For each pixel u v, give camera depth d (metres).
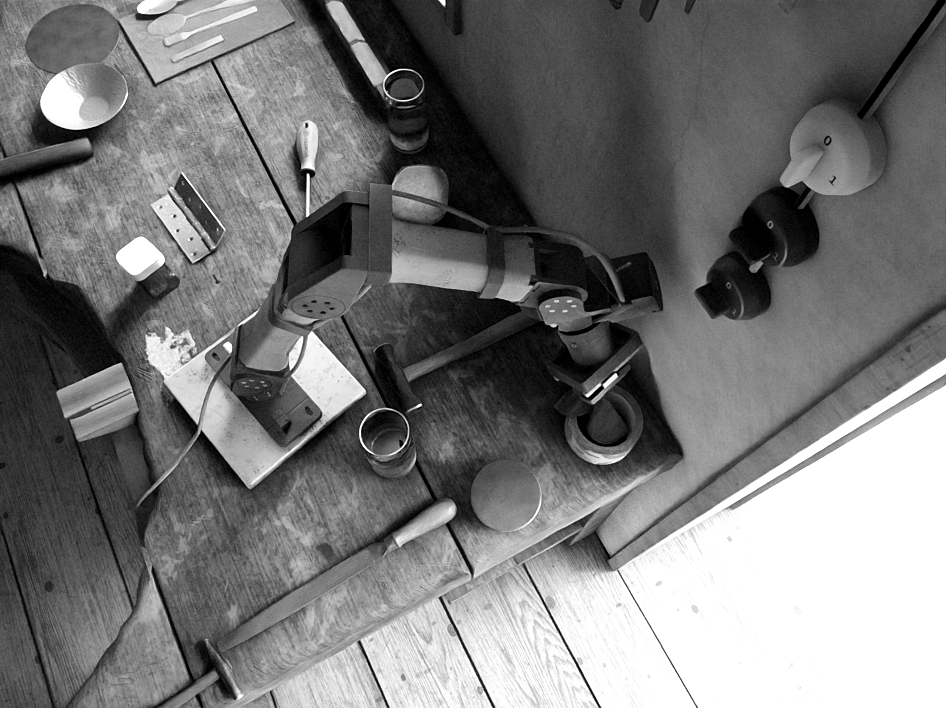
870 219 0.567
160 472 1.080
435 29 1.275
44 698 1.689
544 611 1.770
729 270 0.730
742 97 0.638
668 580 1.799
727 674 1.722
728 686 1.713
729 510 1.864
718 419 0.952
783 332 0.737
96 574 1.791
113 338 1.158
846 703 1.702
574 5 0.823
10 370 1.984
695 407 0.999
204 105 1.328
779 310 0.727
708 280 0.764
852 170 0.527
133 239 1.224
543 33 0.920
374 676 1.723
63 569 1.794
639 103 0.791
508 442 1.103
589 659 1.732
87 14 1.404
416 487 1.076
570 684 1.712
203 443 1.097
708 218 0.768
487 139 1.282
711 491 1.043
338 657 1.727
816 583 1.801
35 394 1.959
